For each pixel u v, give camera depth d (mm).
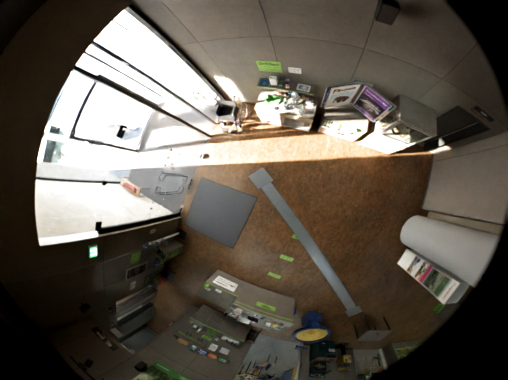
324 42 1305
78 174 4369
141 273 3395
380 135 2096
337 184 3084
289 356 1952
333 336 1815
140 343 3029
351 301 2150
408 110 1314
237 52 2136
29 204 1044
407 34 509
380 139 2195
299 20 1115
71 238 1692
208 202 4219
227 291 2882
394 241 2175
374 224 2532
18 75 584
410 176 2289
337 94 2010
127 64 1749
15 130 782
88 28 949
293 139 3633
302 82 2408
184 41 2077
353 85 1723
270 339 2552
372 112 1950
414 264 1391
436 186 1664
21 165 926
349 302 2162
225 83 3428
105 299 2239
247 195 3853
